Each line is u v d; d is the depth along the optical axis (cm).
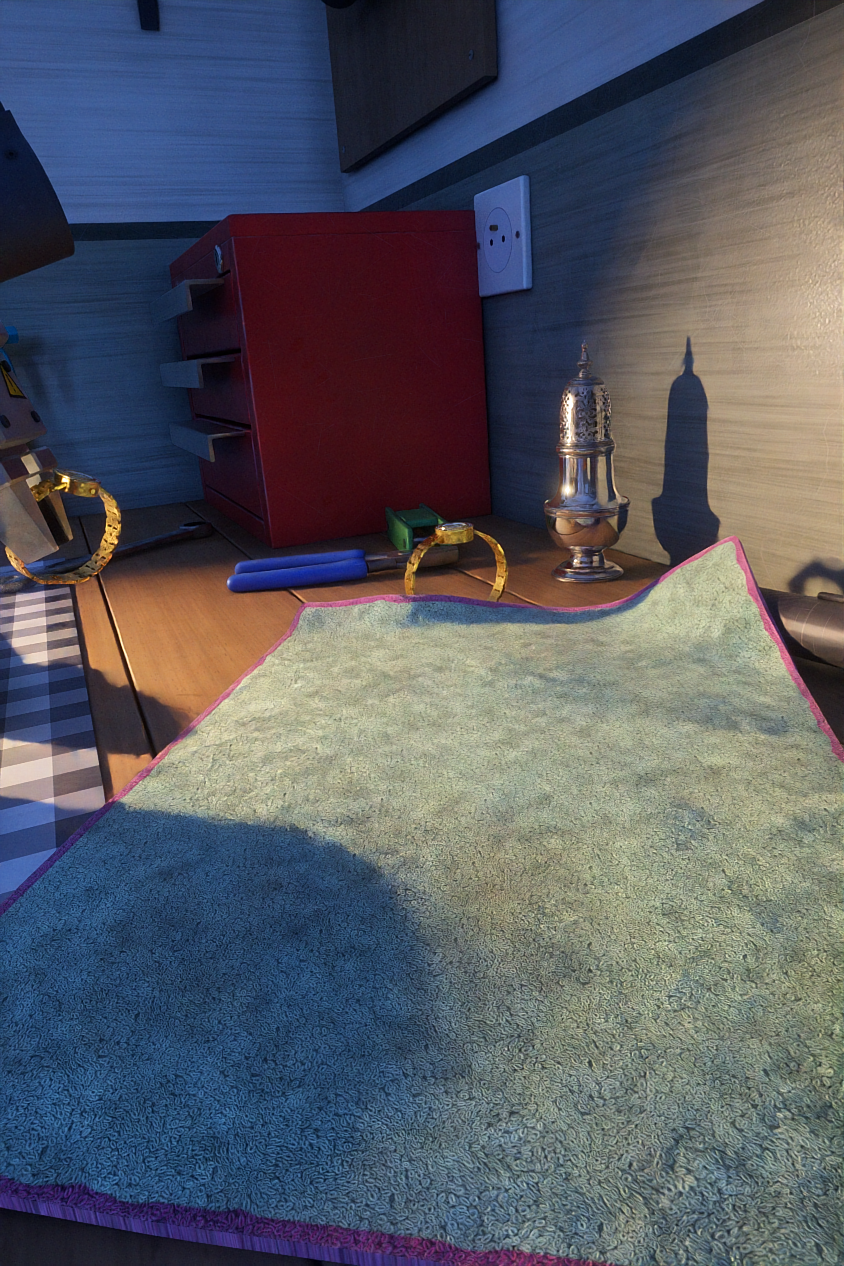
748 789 29.7
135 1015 21.3
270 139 98.9
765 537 51.4
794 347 46.8
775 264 46.9
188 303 71.3
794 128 44.2
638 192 55.9
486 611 49.5
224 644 50.7
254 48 95.8
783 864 25.3
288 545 75.2
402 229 71.8
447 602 49.4
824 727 33.7
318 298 70.6
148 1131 18.1
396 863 27.0
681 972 21.5
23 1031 21.1
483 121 71.6
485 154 72.1
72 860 28.4
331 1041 20.2
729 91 47.6
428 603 49.3
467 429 79.1
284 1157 17.4
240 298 68.2
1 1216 17.0
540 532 73.3
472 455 80.0
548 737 34.7
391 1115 18.1
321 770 33.3
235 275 68.0
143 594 63.4
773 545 51.0
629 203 56.8
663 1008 20.4
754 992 20.6
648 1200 15.9
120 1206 16.6
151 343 99.6
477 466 80.5
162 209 96.4
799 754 31.8
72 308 95.4
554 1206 16.0
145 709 42.0
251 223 67.1
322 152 101.5
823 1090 17.9
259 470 73.5
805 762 31.2
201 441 77.9
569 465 55.9
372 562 62.5
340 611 51.3
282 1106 18.6
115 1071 19.6
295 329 70.5
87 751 37.4
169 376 88.5
